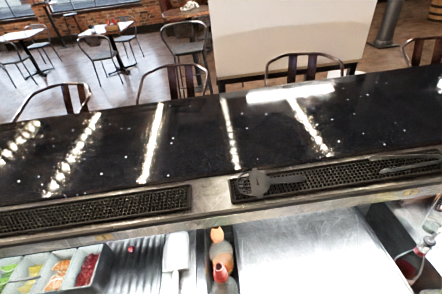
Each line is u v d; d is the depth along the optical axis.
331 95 0.936
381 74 1.036
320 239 0.827
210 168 0.680
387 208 0.886
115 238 0.577
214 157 0.715
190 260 0.796
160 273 0.773
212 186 0.644
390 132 0.726
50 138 0.891
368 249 0.785
